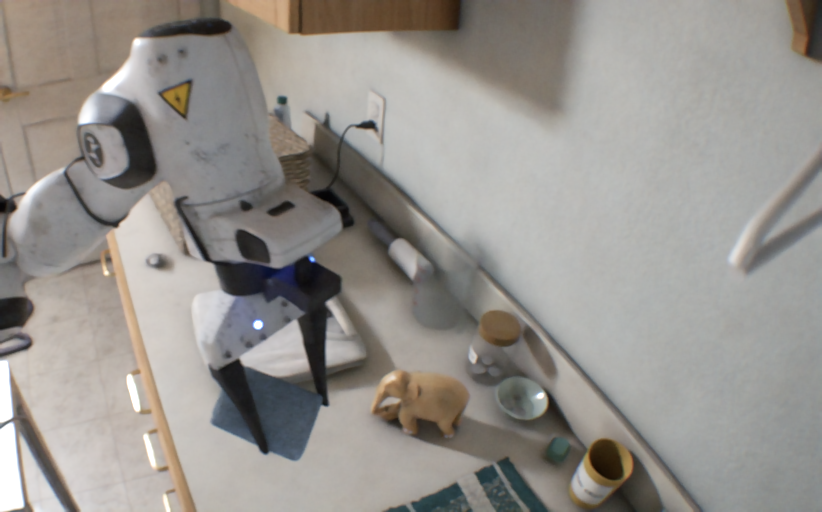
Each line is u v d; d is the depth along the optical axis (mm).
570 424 827
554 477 760
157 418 889
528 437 827
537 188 833
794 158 383
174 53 359
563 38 684
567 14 659
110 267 2751
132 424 1988
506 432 840
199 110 372
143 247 1275
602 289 738
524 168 852
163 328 1060
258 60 1960
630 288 681
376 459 818
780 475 434
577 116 707
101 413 2026
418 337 1026
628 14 556
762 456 466
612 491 667
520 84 804
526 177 853
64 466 1830
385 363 977
